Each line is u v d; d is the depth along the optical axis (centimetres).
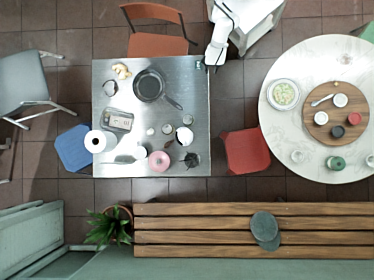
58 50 334.3
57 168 331.4
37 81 288.4
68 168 283.9
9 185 335.3
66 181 330.3
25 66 289.6
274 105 239.1
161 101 248.1
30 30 337.3
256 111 316.2
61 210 323.9
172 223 275.3
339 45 238.1
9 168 335.7
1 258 238.5
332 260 262.1
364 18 309.8
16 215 256.6
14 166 335.3
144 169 248.0
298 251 266.2
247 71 317.8
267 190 313.5
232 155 272.6
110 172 250.1
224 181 317.1
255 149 271.0
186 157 241.9
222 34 197.9
